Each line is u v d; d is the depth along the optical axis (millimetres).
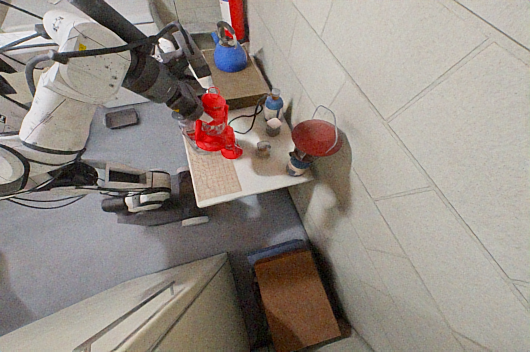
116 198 1163
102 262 1311
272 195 1561
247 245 1389
